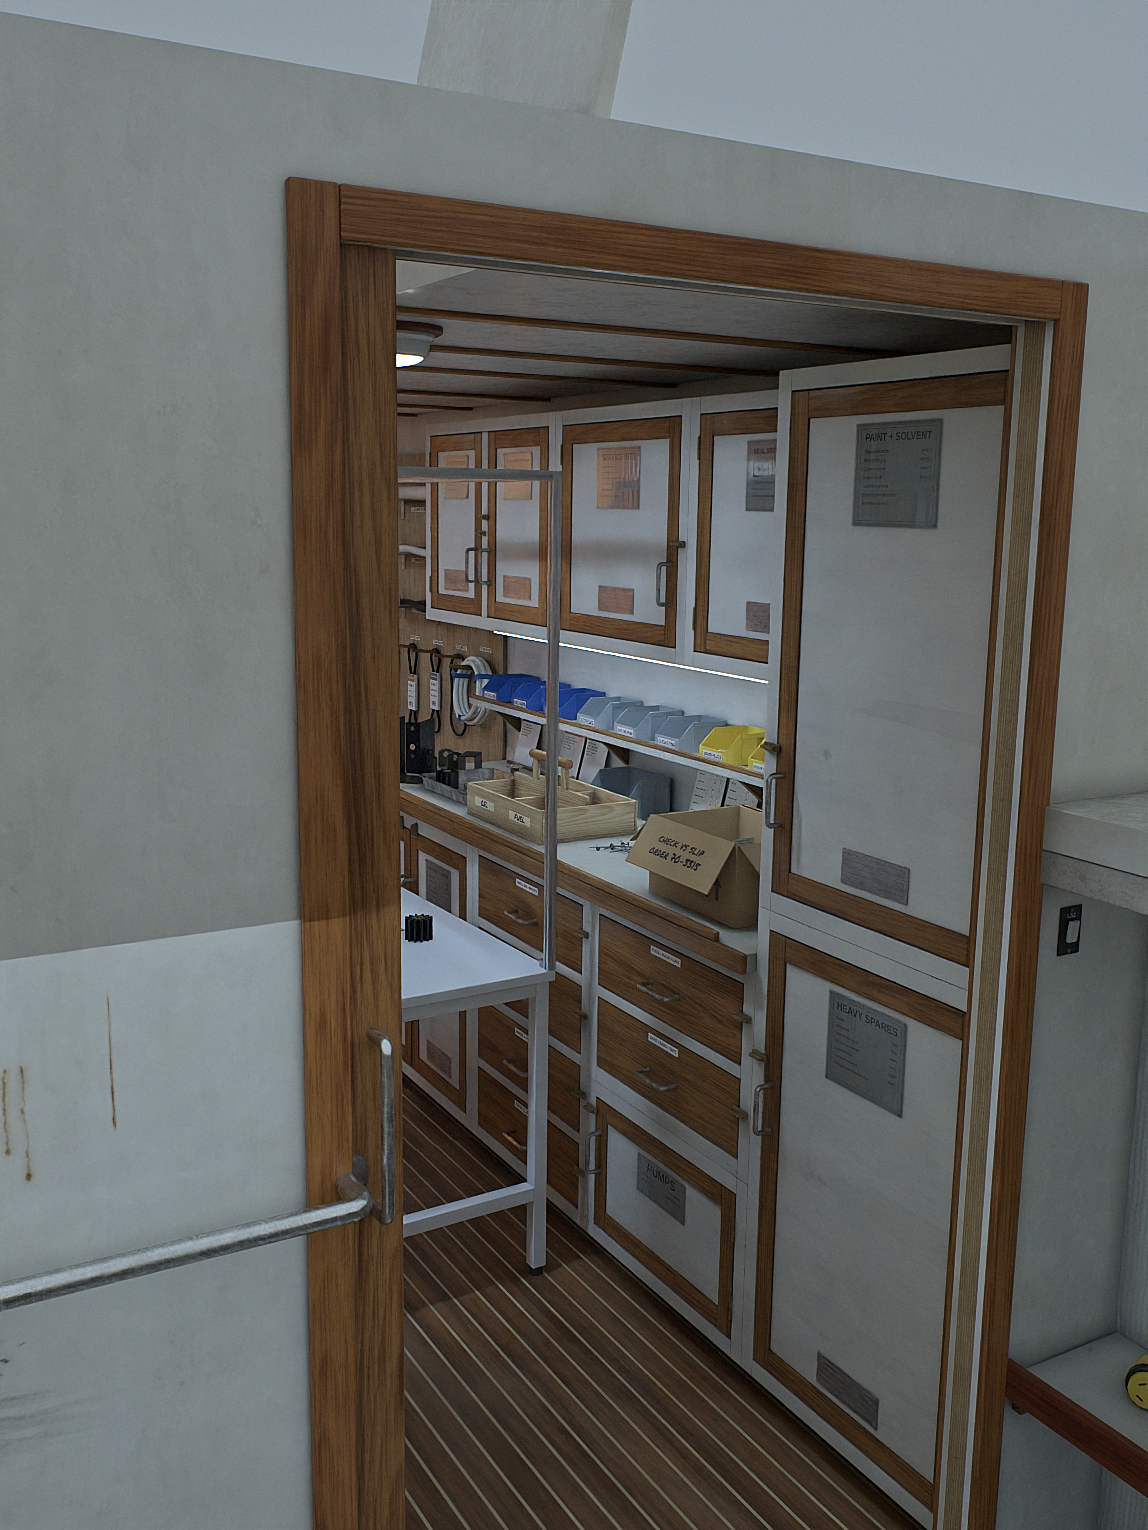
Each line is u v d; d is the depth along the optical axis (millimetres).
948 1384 2153
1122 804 1979
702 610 3089
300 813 1412
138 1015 1371
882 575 2263
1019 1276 2109
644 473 3252
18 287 1215
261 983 1429
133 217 1253
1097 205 1836
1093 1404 2059
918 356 2153
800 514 2421
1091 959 2074
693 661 3133
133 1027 1370
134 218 1253
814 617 2416
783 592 2478
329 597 1387
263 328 1325
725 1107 2752
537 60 1886
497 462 3875
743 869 2764
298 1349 1518
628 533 3330
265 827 1405
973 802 2131
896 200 1672
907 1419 2368
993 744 1975
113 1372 1417
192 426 1307
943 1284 2268
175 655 1333
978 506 2077
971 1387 2111
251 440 1336
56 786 1298
